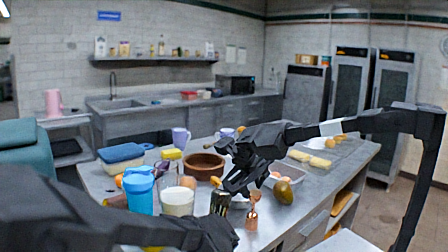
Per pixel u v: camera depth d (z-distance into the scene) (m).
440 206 2.153
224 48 3.931
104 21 2.573
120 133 2.358
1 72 7.173
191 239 0.254
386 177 2.530
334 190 0.968
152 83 3.203
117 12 2.647
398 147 2.397
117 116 2.301
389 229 1.907
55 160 1.900
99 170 1.038
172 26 3.208
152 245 0.205
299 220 0.770
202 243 0.276
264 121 3.938
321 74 3.019
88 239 0.116
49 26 2.159
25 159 0.460
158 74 3.235
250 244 0.653
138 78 3.049
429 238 1.679
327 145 1.445
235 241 0.350
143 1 2.837
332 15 3.480
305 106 3.266
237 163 0.543
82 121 1.937
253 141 0.475
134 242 0.186
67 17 2.269
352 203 1.596
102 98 2.756
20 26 1.940
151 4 2.921
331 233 1.763
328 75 3.067
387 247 1.675
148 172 0.656
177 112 2.785
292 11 4.009
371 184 2.814
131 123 2.422
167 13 3.108
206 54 3.417
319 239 1.111
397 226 1.934
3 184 0.110
